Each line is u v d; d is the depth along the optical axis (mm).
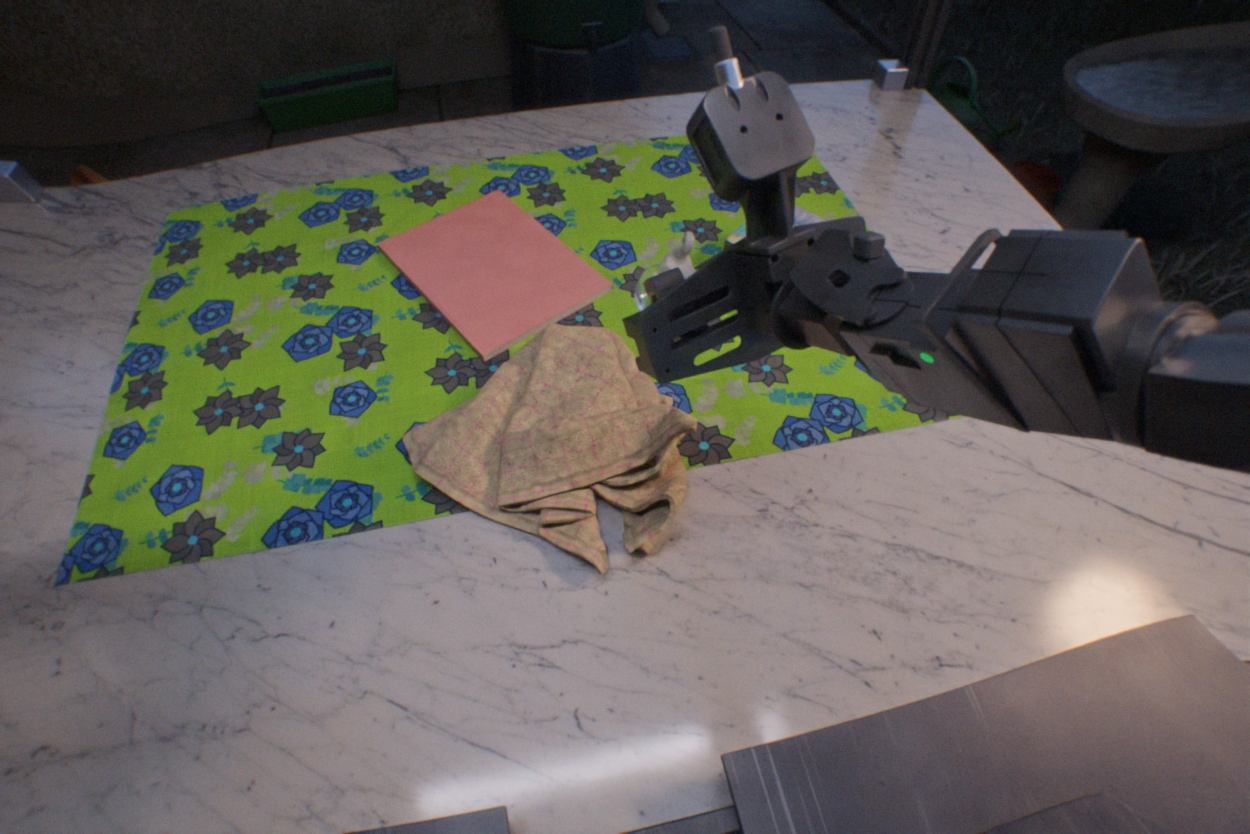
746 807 389
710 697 472
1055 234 190
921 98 993
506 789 436
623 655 489
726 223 794
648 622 504
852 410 624
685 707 468
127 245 789
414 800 431
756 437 605
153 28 2044
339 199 828
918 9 919
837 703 468
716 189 309
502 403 595
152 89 2177
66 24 2020
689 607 511
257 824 417
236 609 510
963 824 377
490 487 564
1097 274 169
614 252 763
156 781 432
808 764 403
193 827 416
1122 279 166
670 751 450
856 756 405
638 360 362
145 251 780
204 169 887
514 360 622
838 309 268
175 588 519
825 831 379
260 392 640
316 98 2190
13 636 494
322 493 572
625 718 463
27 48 2059
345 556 538
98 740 448
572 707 468
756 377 649
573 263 736
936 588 519
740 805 389
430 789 435
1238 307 1728
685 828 387
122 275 754
